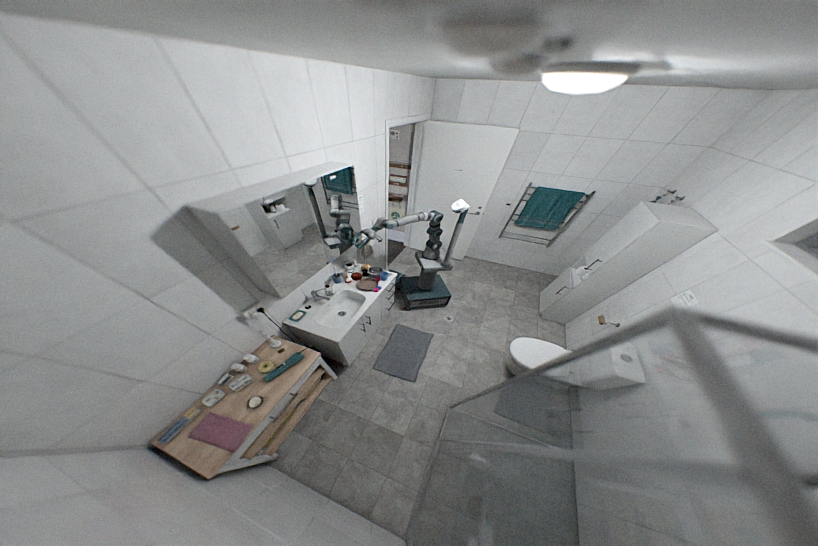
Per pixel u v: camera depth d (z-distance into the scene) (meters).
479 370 2.166
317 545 0.923
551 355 1.863
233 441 1.082
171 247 0.827
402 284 2.672
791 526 0.211
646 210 1.657
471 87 2.034
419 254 2.211
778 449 0.250
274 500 1.129
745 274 1.182
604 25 0.240
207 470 1.006
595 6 0.191
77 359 0.731
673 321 0.407
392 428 1.771
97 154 0.594
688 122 1.755
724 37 0.374
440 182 2.687
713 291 1.289
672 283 1.559
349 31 0.455
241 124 0.855
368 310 1.810
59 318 0.659
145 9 0.371
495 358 2.270
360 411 1.855
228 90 0.777
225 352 1.262
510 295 2.985
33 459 0.719
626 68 0.718
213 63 0.715
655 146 1.922
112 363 0.819
